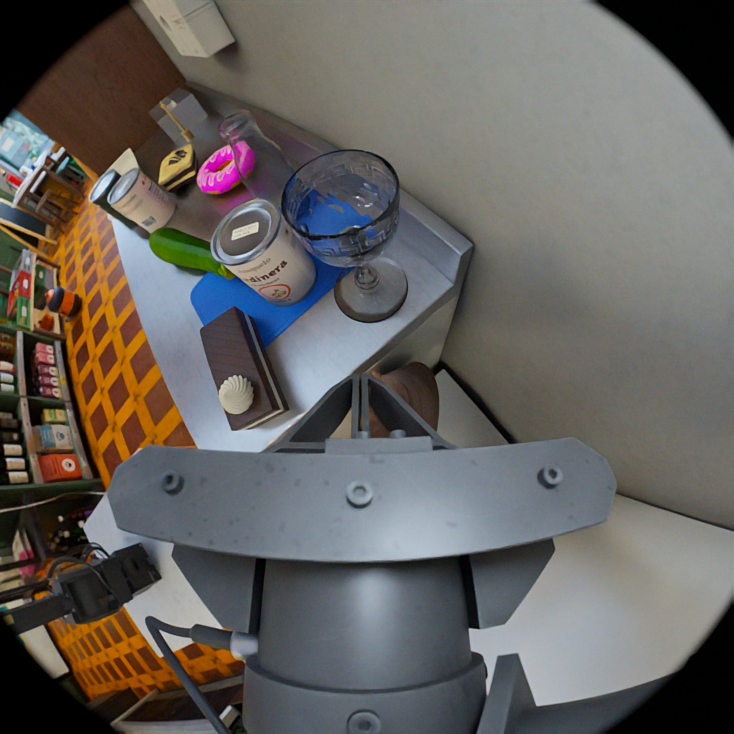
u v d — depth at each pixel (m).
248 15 0.146
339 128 0.246
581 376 0.224
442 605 0.050
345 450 0.060
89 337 1.612
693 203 0.059
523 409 0.424
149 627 0.057
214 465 0.053
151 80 0.417
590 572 0.211
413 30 0.094
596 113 0.069
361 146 0.248
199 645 1.069
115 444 1.384
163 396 1.353
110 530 0.429
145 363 1.422
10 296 1.434
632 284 0.117
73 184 2.177
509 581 0.060
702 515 0.133
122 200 0.311
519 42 0.066
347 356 0.299
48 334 1.524
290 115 0.297
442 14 0.075
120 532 0.423
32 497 0.858
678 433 0.136
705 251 0.066
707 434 0.108
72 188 2.007
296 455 0.055
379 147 0.227
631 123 0.060
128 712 0.725
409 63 0.119
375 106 0.179
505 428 0.610
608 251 0.119
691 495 0.142
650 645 0.091
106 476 1.366
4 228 1.491
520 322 0.263
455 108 0.129
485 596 0.058
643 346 0.135
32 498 0.854
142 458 0.053
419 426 0.099
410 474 0.052
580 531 0.281
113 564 0.323
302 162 0.359
